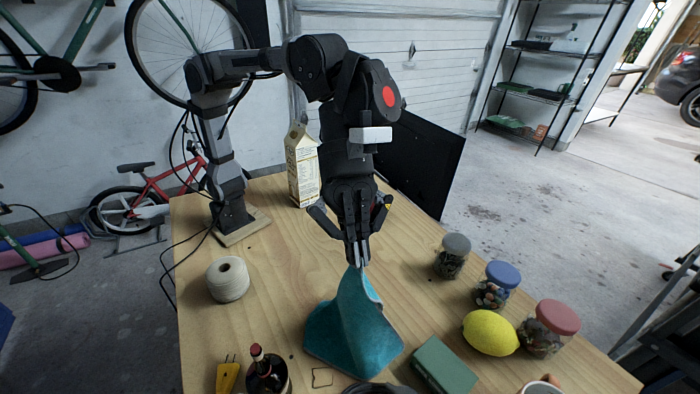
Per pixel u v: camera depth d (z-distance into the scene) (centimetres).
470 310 56.8
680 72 431.9
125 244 183.2
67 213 191.9
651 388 76.3
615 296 161.7
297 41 31.6
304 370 46.3
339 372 46.2
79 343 129.5
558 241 200.0
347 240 35.6
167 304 147.7
